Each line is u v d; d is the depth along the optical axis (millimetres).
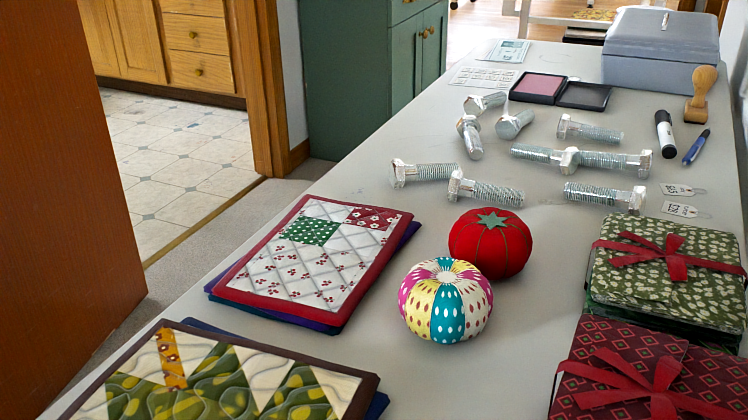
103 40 3173
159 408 402
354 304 504
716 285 463
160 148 2703
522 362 461
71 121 1389
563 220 639
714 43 925
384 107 2325
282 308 502
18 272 1278
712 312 438
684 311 441
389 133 852
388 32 2181
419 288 466
